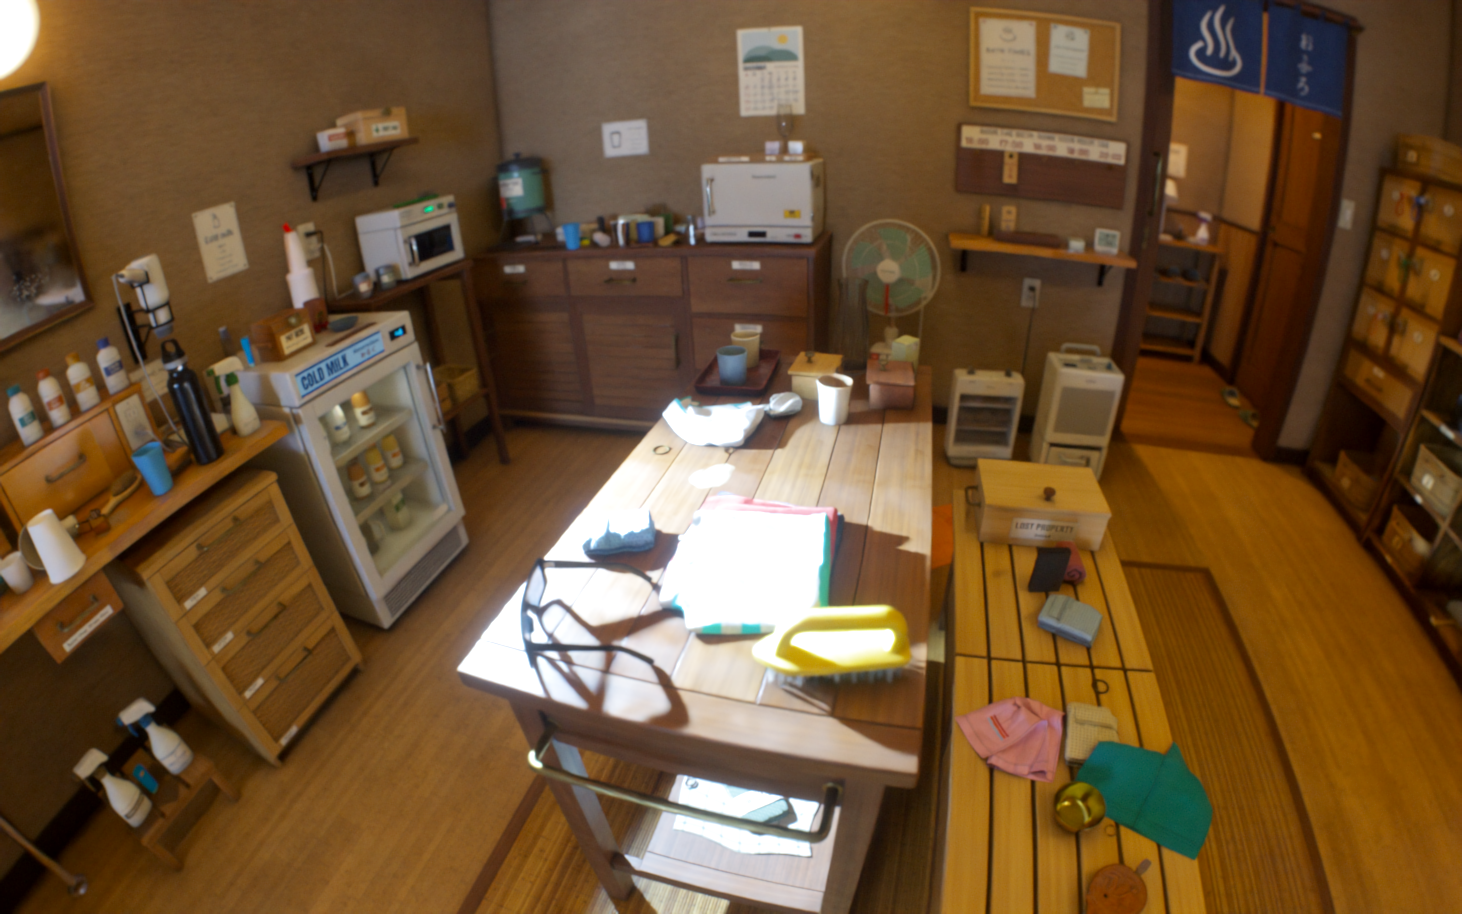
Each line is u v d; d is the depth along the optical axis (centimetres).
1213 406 279.6
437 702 145.6
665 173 247.0
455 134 226.0
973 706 91.3
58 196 84.2
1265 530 185.6
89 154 89.8
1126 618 103.8
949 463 240.5
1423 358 135.9
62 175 83.1
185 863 93.1
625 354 248.0
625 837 114.8
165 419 127.7
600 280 233.0
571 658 66.4
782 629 59.7
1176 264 331.4
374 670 154.2
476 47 223.7
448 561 192.1
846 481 96.3
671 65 222.0
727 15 206.2
